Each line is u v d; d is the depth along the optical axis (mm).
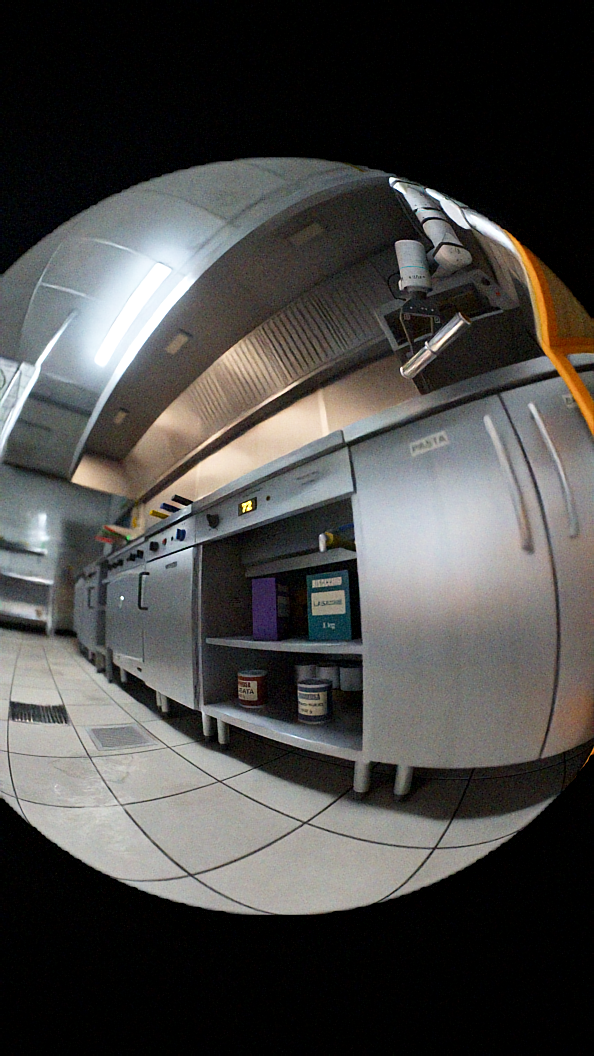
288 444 1929
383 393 1477
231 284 1422
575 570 282
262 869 243
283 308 1601
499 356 860
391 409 556
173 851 265
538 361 324
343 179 442
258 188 787
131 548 1460
